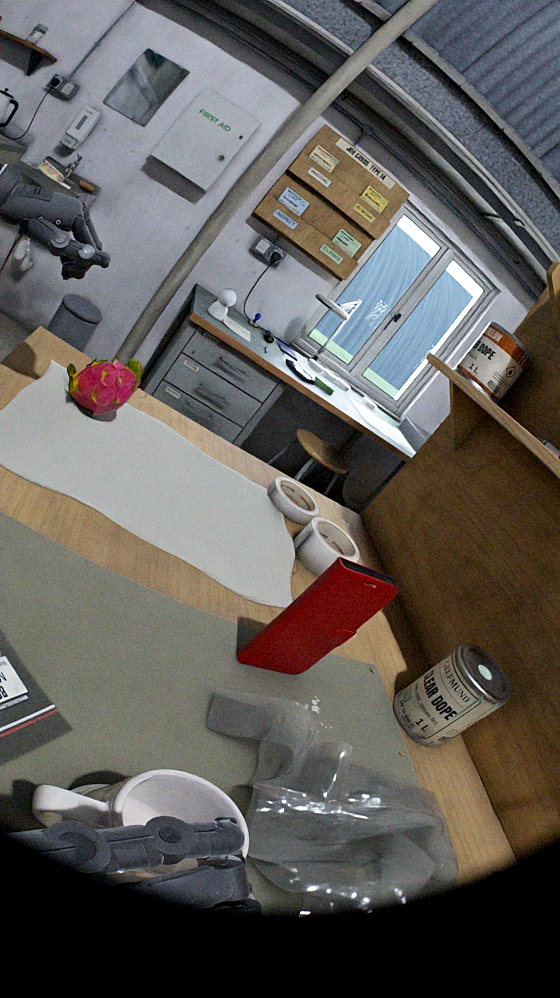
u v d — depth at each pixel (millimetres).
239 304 2666
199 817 199
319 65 2106
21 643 291
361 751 403
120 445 650
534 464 714
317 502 949
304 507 876
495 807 384
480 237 2683
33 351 682
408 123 2041
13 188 418
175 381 2081
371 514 1008
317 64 2107
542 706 451
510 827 342
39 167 1901
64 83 1934
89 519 483
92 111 2006
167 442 752
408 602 776
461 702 449
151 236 2432
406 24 1524
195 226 2452
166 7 1881
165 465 689
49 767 211
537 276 2857
